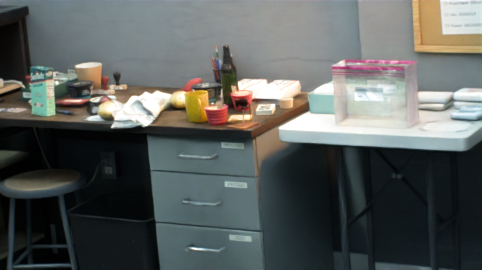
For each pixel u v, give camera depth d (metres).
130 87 5.318
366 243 5.042
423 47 4.643
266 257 4.603
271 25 5.009
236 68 5.126
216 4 5.100
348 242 4.613
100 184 5.574
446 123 4.379
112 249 4.937
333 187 5.051
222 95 4.886
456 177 4.591
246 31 5.066
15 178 5.232
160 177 4.700
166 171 4.687
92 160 5.563
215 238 4.651
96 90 5.245
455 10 4.562
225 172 4.565
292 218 4.763
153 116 4.672
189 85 5.009
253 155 4.496
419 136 4.253
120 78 5.395
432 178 4.392
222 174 4.574
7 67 5.580
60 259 5.672
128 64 5.360
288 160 4.715
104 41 5.388
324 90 4.634
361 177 4.984
